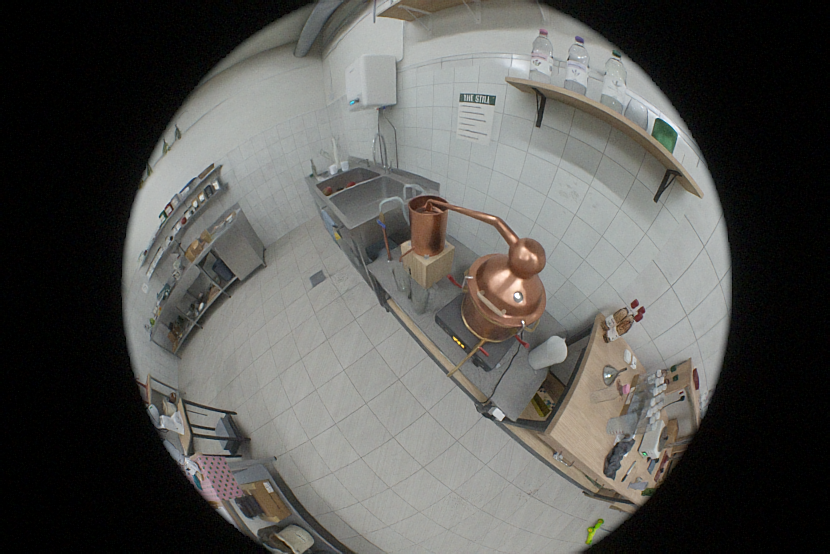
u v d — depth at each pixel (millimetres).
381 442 928
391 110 841
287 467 612
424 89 578
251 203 1528
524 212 720
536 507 426
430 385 1205
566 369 959
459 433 984
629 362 397
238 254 1405
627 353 423
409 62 448
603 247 470
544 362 603
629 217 310
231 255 1316
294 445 774
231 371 995
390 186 1304
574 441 292
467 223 1070
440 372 1264
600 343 492
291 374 1150
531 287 481
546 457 647
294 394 1052
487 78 356
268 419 846
